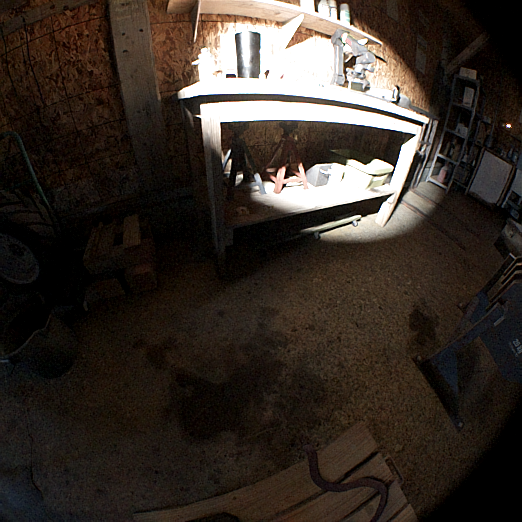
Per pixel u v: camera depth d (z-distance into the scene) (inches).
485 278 27.10
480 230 42.51
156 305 37.16
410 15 24.58
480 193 57.15
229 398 23.65
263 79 20.16
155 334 32.39
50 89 28.71
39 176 39.13
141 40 27.31
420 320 26.37
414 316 27.41
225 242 34.91
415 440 12.01
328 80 42.28
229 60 35.47
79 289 34.41
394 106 24.00
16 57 20.95
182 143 45.99
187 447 18.63
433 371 17.61
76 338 30.63
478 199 59.42
